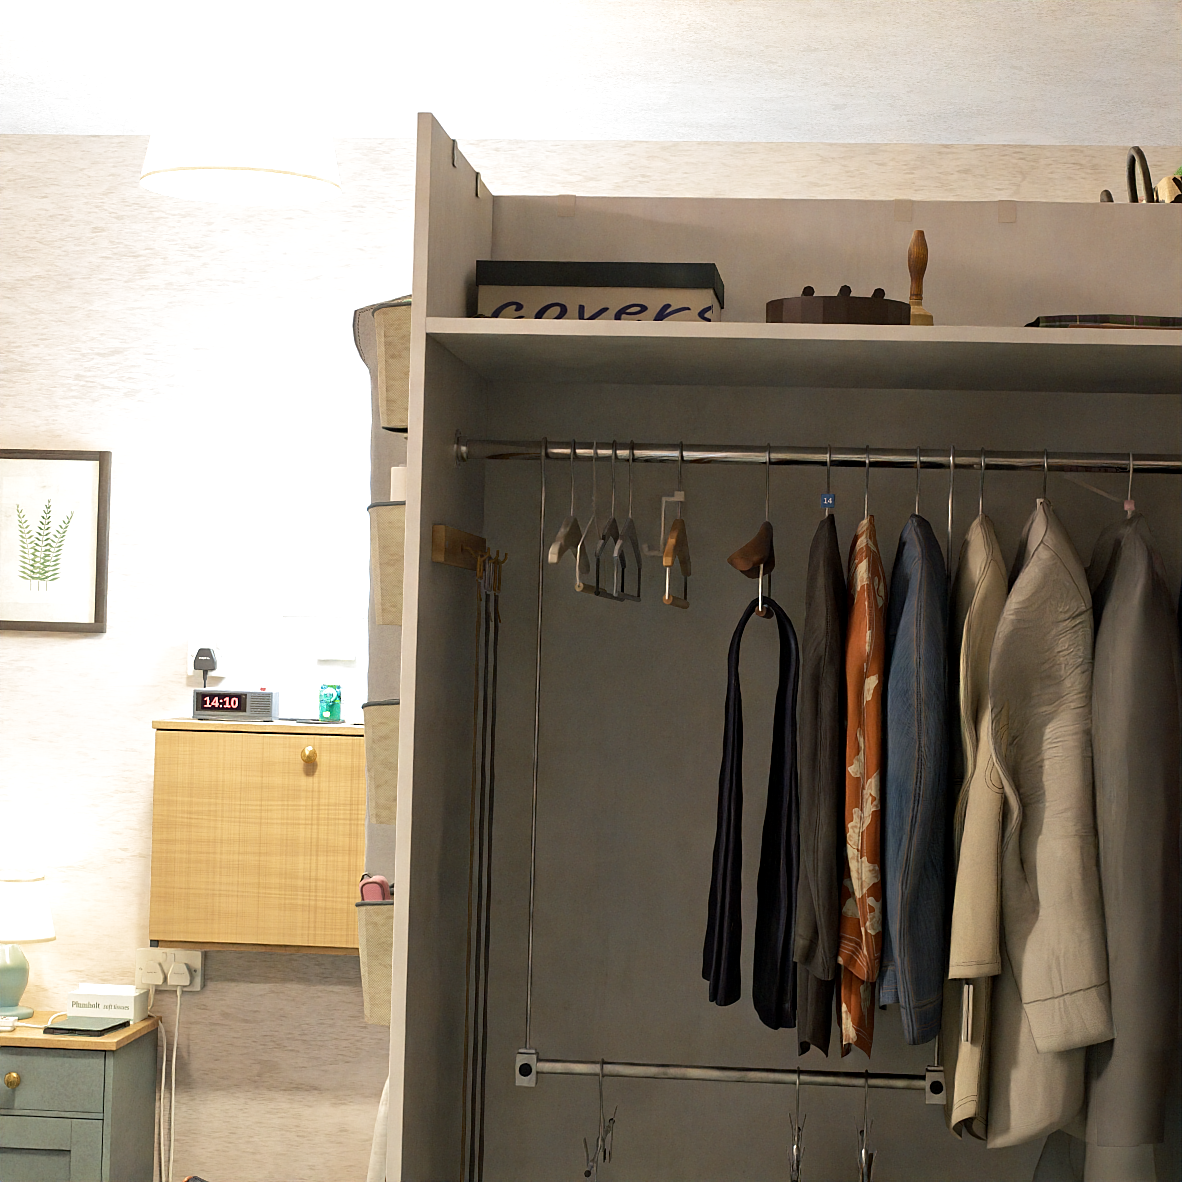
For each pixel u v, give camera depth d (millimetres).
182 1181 5609
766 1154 3596
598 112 5466
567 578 3637
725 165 5739
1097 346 3044
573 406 3641
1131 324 3282
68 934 5835
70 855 5838
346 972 5777
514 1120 3628
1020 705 3075
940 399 3596
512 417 3648
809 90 5194
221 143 4350
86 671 5843
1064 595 3072
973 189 5689
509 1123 3628
